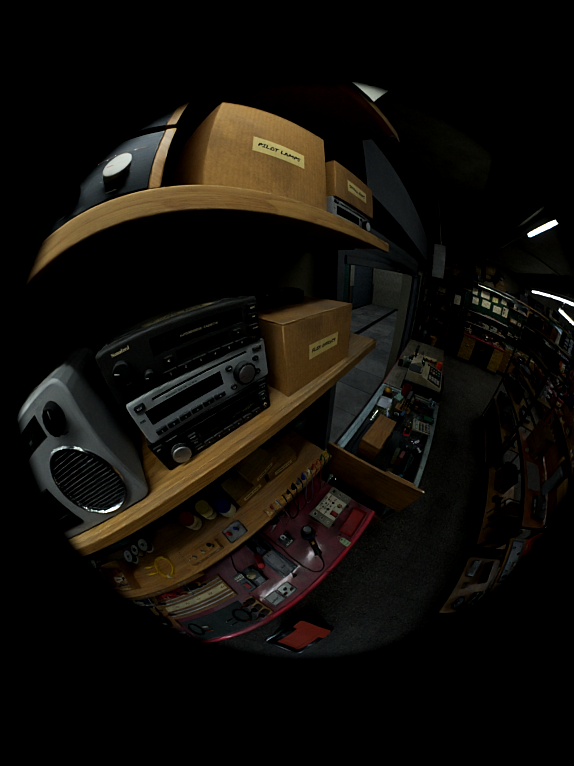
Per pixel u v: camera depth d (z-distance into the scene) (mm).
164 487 150
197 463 191
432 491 1412
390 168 414
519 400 1144
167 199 61
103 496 79
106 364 92
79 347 95
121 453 114
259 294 320
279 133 83
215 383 200
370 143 254
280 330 247
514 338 2767
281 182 138
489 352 3416
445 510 1161
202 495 536
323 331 318
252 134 68
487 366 3409
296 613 475
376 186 389
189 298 336
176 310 181
